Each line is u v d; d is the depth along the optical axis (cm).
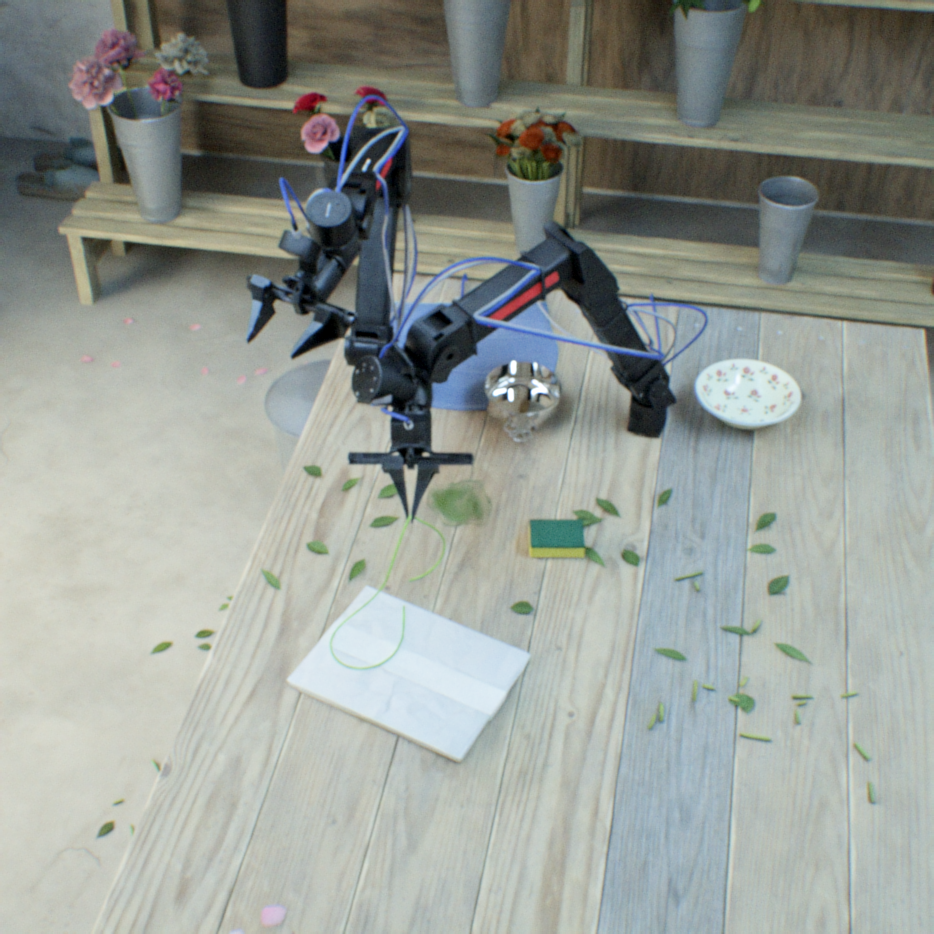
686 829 180.9
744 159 454.0
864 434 238.3
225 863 177.3
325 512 224.4
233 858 177.8
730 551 217.9
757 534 220.6
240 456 373.8
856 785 185.9
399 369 199.2
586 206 465.7
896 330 260.1
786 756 189.4
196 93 404.5
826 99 436.9
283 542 219.4
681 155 457.1
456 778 186.8
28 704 312.6
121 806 292.9
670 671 200.2
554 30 439.3
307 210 199.5
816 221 458.8
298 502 226.1
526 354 254.5
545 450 235.4
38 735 306.4
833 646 203.7
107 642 326.0
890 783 186.1
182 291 429.9
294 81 410.0
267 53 399.2
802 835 180.3
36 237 452.1
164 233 406.7
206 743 191.0
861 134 386.8
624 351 200.5
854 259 396.6
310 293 201.5
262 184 476.1
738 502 226.0
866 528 221.6
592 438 237.6
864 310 378.6
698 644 203.9
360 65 458.4
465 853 178.3
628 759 189.0
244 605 209.6
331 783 186.2
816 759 189.0
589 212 462.9
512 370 246.0
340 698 195.1
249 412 387.3
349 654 200.9
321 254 203.5
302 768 188.0
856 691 197.5
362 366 199.6
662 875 176.0
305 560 216.5
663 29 432.8
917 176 446.8
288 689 197.9
